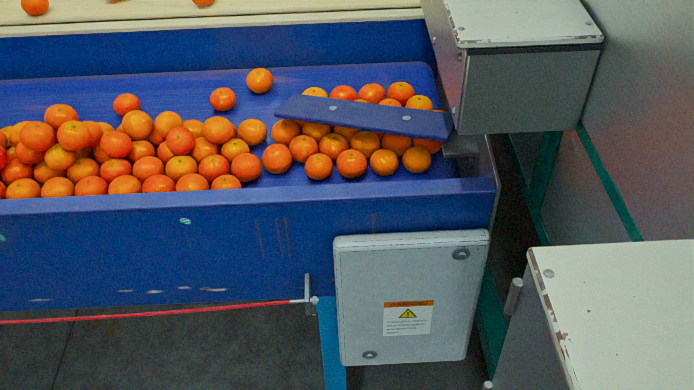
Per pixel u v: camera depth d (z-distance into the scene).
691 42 0.549
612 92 0.712
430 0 0.969
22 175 1.097
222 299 1.100
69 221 0.941
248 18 1.331
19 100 1.328
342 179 1.118
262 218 0.955
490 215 0.981
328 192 0.936
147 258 1.011
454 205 0.953
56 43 1.339
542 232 0.984
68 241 0.973
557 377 0.434
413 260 0.989
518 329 0.527
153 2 1.391
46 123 1.095
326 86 1.338
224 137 1.121
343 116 1.108
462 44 0.717
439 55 0.911
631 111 0.668
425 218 0.971
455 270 1.013
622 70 0.684
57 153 1.066
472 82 0.755
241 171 1.086
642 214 0.654
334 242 0.973
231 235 0.979
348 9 1.348
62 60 1.370
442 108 1.376
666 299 0.443
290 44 1.367
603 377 0.400
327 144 1.126
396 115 1.099
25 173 1.100
